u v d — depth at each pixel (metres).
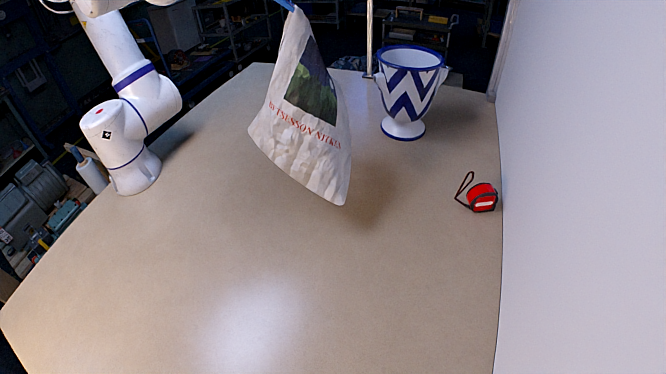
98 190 1.193
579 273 0.305
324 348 0.532
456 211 0.759
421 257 0.669
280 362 0.513
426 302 0.589
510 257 0.593
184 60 2.585
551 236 0.418
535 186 0.542
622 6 0.258
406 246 0.693
